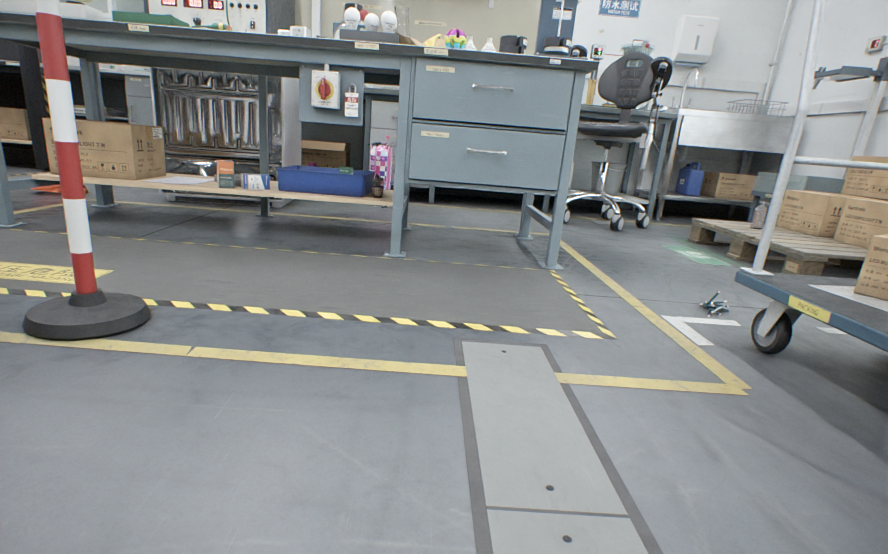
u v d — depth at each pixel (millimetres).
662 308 1665
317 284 1609
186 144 2940
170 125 2902
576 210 4209
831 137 3601
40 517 608
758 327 1364
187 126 2910
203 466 724
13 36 1860
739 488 769
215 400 899
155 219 2458
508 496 711
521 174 1981
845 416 1024
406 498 694
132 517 620
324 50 1867
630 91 3441
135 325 1169
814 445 906
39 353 1017
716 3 4104
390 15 1831
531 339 1307
